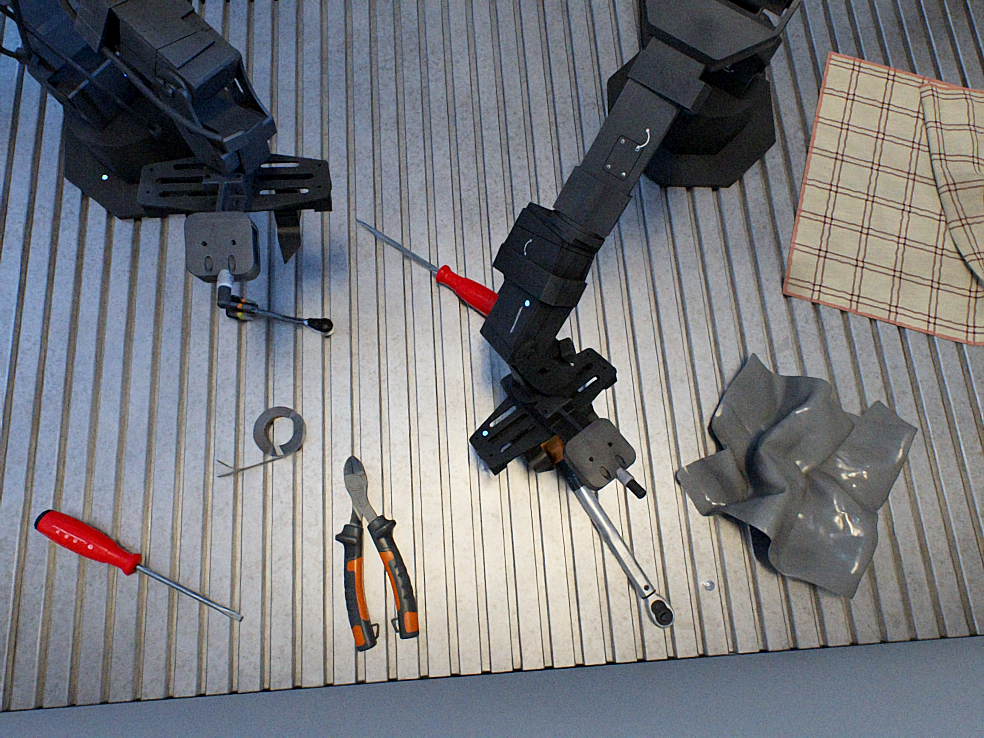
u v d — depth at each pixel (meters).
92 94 0.668
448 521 0.702
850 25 0.858
